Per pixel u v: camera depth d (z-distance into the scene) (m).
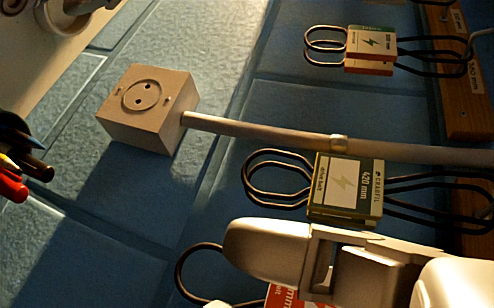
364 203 0.184
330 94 0.332
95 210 0.251
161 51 0.418
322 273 0.105
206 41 0.424
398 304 0.074
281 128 0.286
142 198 0.260
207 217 0.243
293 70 0.366
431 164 0.244
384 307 0.073
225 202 0.253
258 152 0.227
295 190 0.255
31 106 0.347
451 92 0.285
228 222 0.238
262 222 0.111
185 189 0.265
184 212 0.248
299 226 0.110
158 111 0.285
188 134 0.312
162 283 0.202
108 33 0.465
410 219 0.189
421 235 0.208
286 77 0.361
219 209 0.248
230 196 0.257
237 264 0.102
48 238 0.228
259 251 0.102
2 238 0.225
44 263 0.210
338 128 0.298
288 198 0.197
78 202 0.258
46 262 0.211
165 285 0.201
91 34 0.447
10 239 0.225
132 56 0.416
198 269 0.210
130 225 0.240
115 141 0.311
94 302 0.188
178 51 0.414
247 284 0.198
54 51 0.382
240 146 0.296
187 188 0.265
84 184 0.273
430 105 0.304
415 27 0.397
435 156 0.240
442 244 0.201
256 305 0.146
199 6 0.491
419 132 0.281
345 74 0.352
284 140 0.275
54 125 0.334
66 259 0.214
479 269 0.056
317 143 0.268
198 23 0.457
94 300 0.189
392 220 0.222
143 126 0.273
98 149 0.304
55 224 0.239
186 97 0.316
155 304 0.190
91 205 0.255
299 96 0.335
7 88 0.315
